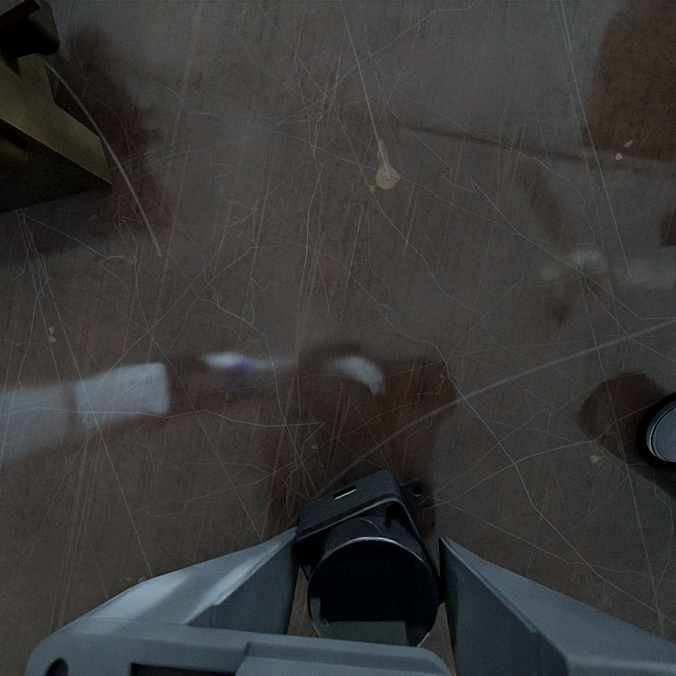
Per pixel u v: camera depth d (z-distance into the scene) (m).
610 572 0.136
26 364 0.139
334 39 0.133
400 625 0.103
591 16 0.131
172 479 0.139
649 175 0.132
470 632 0.093
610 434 0.135
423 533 0.138
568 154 0.132
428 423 0.136
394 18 0.132
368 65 0.133
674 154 0.131
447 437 0.136
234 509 0.139
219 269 0.137
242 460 0.138
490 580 0.086
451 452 0.136
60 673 0.056
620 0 0.130
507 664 0.072
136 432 0.139
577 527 0.136
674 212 0.132
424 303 0.135
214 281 0.137
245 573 0.084
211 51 0.134
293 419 0.138
